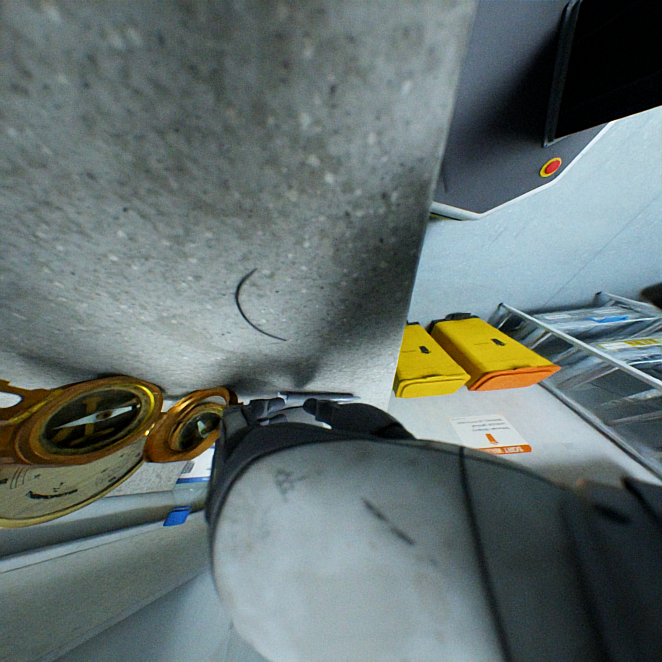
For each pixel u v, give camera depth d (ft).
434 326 4.327
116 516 1.182
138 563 1.157
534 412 3.162
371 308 0.345
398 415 3.410
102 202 0.194
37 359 0.411
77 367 0.448
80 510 1.047
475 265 3.244
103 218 0.205
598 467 2.474
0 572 0.750
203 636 1.539
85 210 0.198
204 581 1.638
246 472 0.191
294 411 0.786
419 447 0.178
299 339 0.410
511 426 3.020
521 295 3.911
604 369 2.648
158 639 1.260
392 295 0.322
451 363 3.134
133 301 0.299
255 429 0.247
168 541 1.338
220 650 1.667
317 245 0.244
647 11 0.882
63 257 0.236
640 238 3.020
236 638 1.766
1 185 0.178
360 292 0.313
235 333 0.380
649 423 2.824
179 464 1.599
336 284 0.296
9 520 0.437
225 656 1.699
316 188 0.195
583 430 2.852
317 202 0.205
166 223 0.213
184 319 0.339
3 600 0.743
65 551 0.910
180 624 1.399
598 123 1.211
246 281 0.282
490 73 1.213
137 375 0.498
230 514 0.177
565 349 4.235
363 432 0.220
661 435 2.681
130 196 0.191
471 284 3.586
